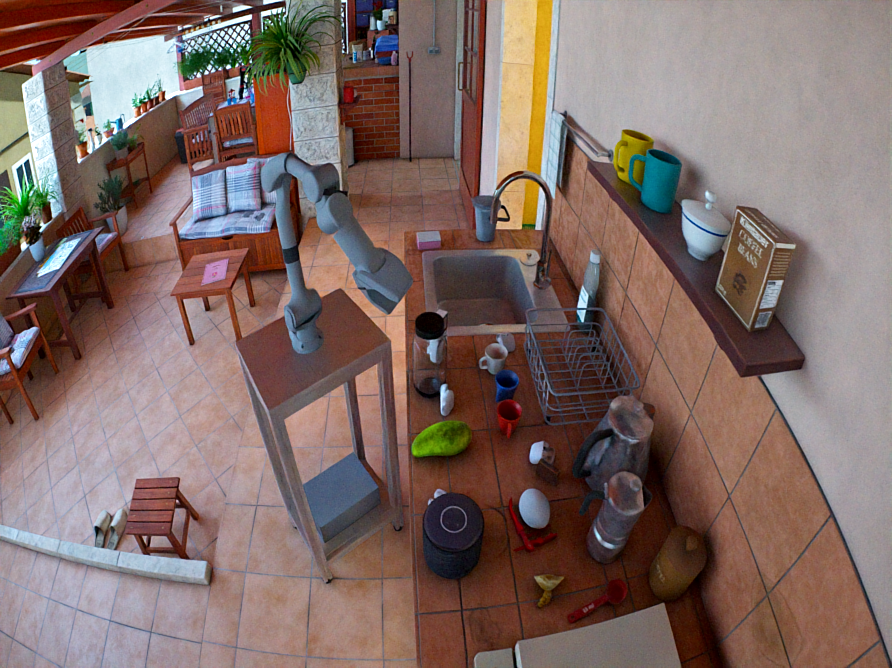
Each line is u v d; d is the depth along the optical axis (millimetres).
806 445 486
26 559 1543
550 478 967
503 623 751
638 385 1029
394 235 3789
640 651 626
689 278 623
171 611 1494
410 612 1625
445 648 717
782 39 430
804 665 390
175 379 2915
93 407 2639
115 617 1424
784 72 449
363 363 1320
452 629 744
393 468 1651
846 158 357
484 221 1705
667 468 939
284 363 1271
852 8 260
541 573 823
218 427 2626
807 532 454
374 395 2470
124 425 2554
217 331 3324
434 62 4643
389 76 4697
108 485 2183
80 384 2801
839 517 391
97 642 1309
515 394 1176
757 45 497
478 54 2973
